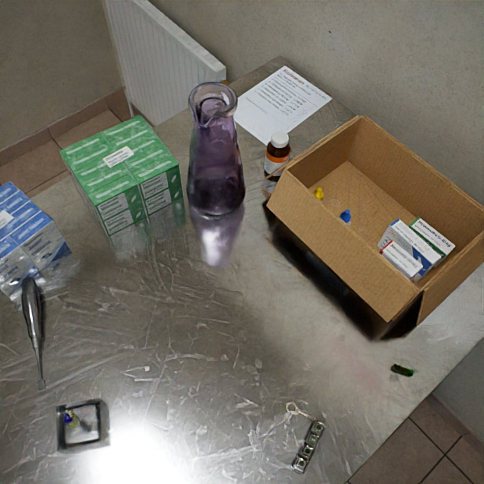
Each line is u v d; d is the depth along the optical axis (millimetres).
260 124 1037
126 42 1709
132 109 2165
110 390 752
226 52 1370
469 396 1418
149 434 722
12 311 811
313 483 697
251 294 840
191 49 1386
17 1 1639
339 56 1032
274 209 858
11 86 1846
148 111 1941
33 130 2060
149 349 786
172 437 721
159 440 719
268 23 1152
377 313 830
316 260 878
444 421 1607
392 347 801
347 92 1077
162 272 856
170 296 834
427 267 806
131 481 690
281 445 721
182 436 722
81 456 704
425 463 1541
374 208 934
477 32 764
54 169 2072
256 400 752
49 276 845
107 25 1943
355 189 955
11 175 2049
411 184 882
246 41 1264
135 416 734
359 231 907
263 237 898
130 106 2141
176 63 1509
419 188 871
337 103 1077
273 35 1163
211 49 1424
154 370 770
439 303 799
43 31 1777
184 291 839
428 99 914
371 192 953
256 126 1034
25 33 1736
